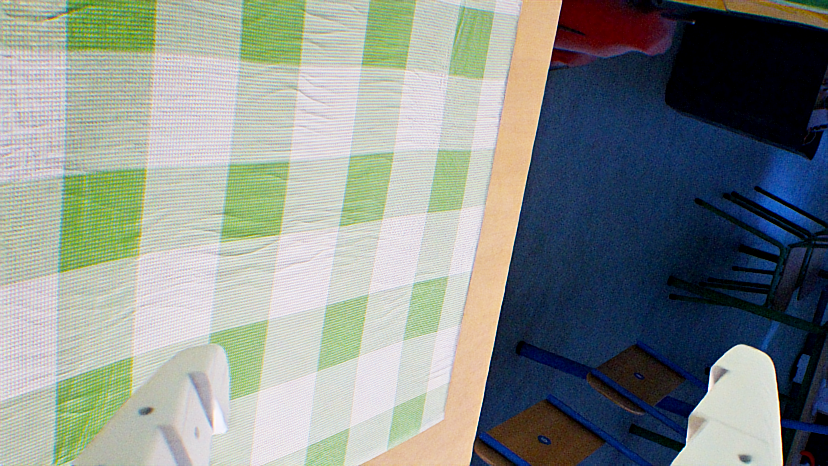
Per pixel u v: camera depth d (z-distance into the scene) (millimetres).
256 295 449
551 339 3155
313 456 534
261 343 464
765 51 3191
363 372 553
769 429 120
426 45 503
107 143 350
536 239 2799
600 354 3640
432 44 507
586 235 3127
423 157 535
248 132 410
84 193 348
